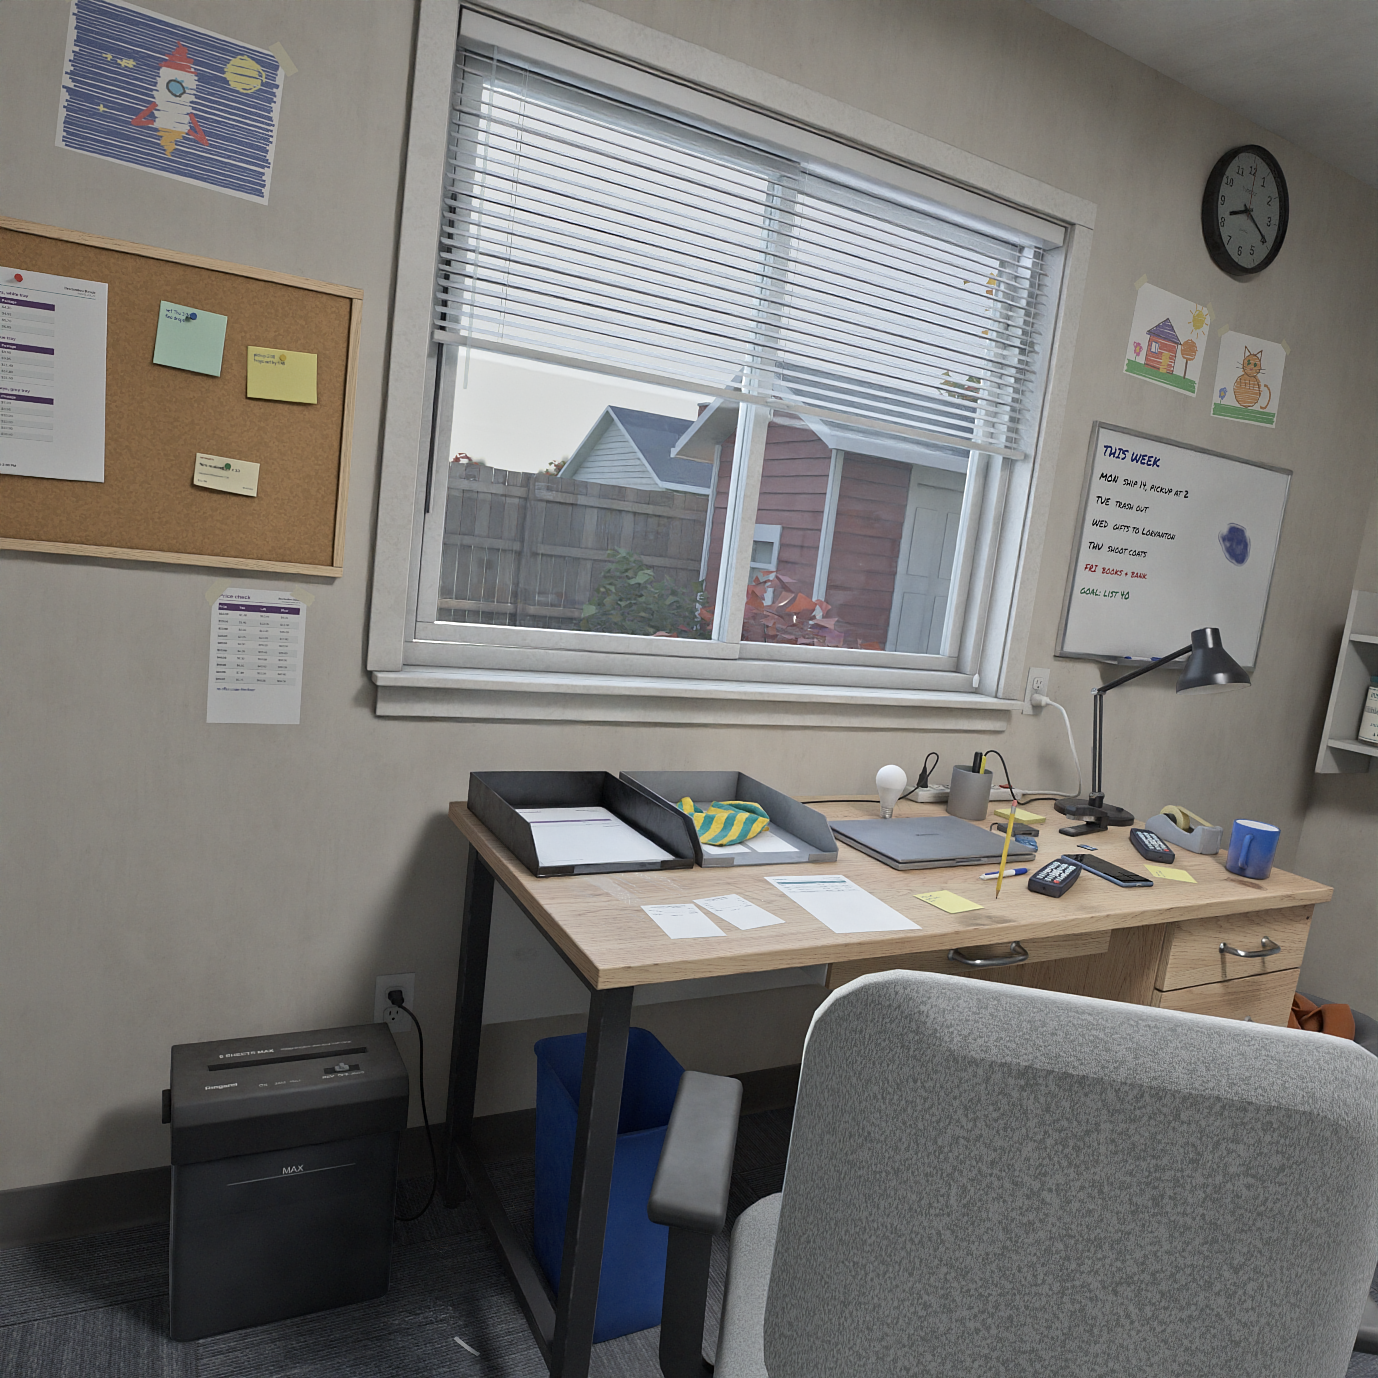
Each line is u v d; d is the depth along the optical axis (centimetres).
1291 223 250.5
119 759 150.0
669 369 183.3
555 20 157.7
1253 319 250.1
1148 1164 64.6
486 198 161.8
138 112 135.9
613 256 174.3
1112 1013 65.1
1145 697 256.8
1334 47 201.0
